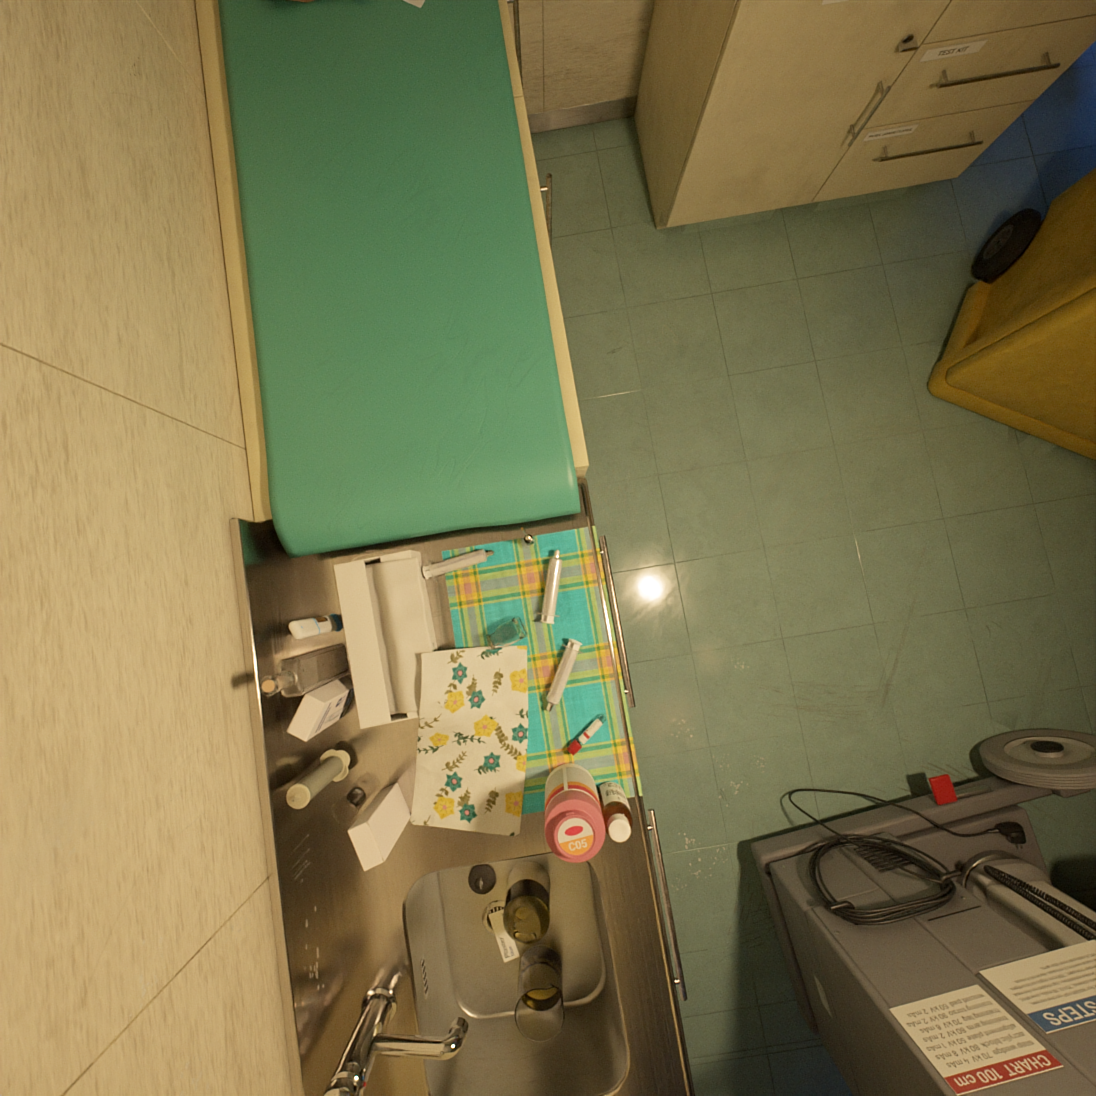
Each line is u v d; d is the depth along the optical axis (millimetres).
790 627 1599
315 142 805
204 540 650
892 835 1338
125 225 602
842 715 1572
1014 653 1575
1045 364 1341
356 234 789
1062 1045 771
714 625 1605
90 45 594
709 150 1342
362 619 762
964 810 1384
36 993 378
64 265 508
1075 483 1617
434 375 766
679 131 1386
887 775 1553
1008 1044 789
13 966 366
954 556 1606
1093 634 1575
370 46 817
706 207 1560
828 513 1627
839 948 1043
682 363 1682
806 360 1673
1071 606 1584
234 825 618
